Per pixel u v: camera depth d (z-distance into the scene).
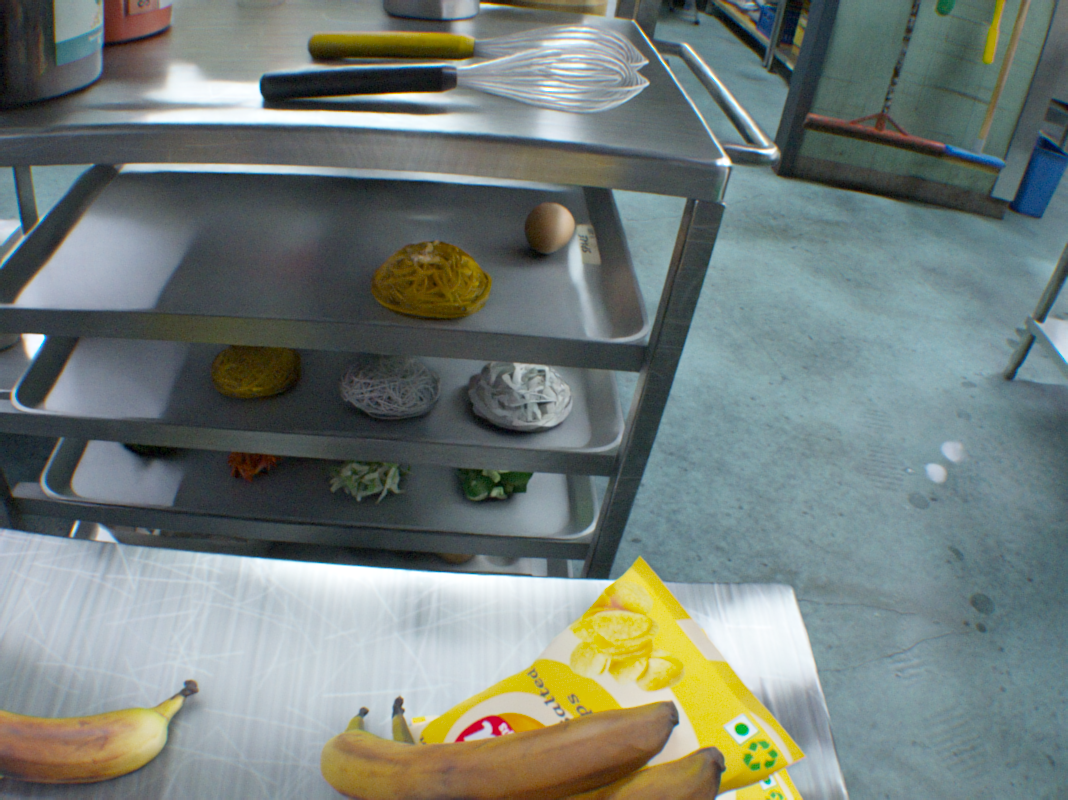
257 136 0.500
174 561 0.472
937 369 2.043
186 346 0.811
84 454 0.838
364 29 0.704
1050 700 1.257
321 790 0.376
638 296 0.709
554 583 0.498
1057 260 2.825
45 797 0.340
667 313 0.606
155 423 0.688
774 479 1.638
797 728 0.433
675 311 0.605
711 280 2.222
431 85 0.534
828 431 1.779
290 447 0.710
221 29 0.687
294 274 0.714
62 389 0.739
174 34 0.671
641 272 2.204
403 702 0.397
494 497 0.864
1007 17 2.428
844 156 2.869
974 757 1.163
